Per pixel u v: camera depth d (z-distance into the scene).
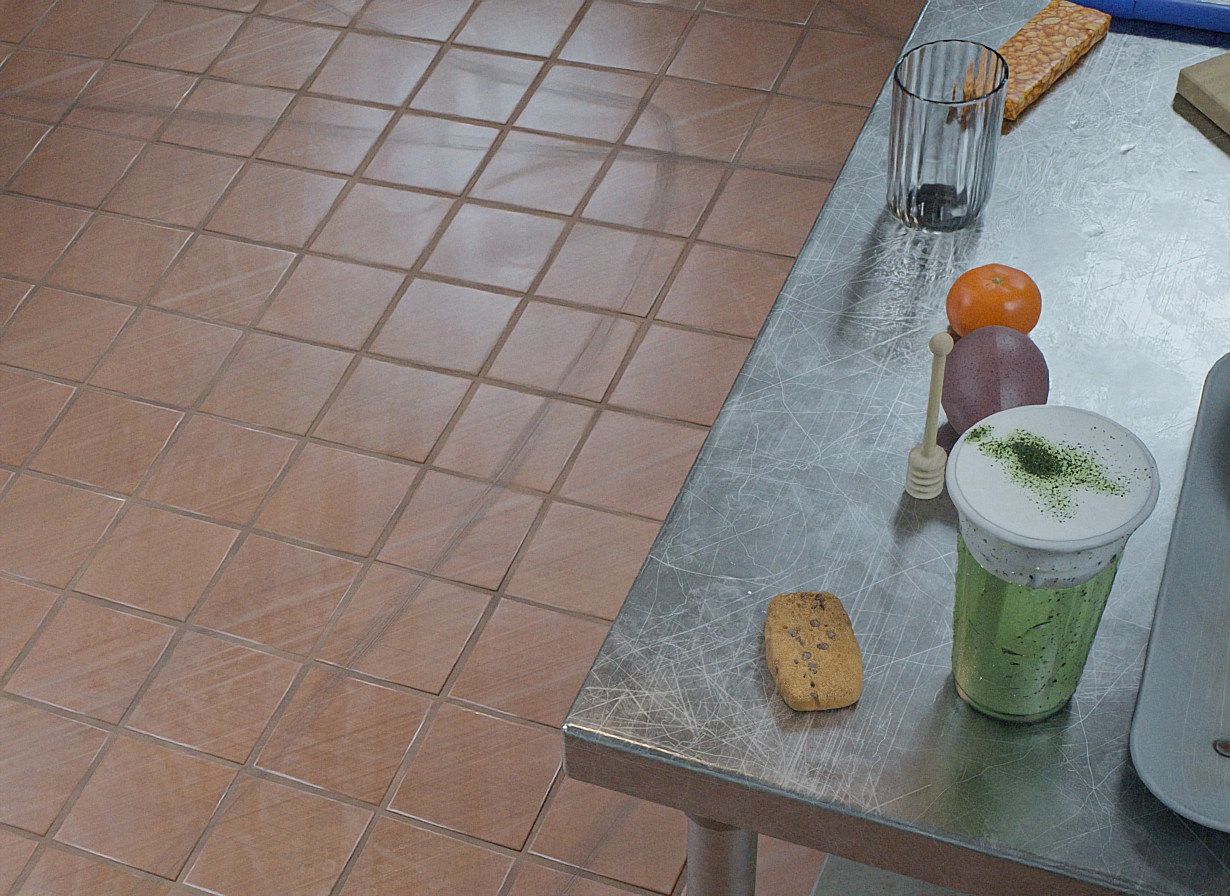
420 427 2.589
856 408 1.238
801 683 1.101
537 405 2.584
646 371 2.591
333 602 2.431
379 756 2.279
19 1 3.335
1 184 3.036
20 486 2.633
